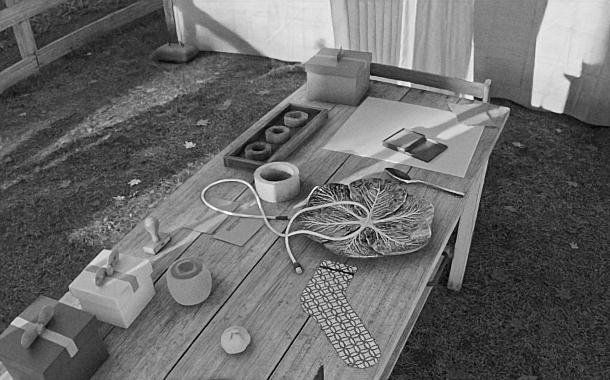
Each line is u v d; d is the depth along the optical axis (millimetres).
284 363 948
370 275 1091
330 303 1037
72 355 852
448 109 1586
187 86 3432
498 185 2665
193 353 961
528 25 2880
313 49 3537
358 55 1557
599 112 3093
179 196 1267
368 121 1514
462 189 1296
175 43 3785
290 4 3343
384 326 1005
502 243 2371
